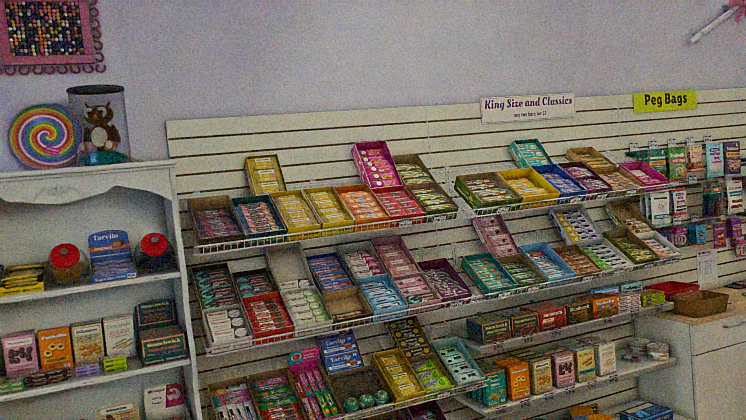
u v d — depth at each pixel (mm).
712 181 3982
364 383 2863
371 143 3035
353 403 2680
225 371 2834
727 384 3517
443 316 3263
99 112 2408
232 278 2774
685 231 3687
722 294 3527
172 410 2691
